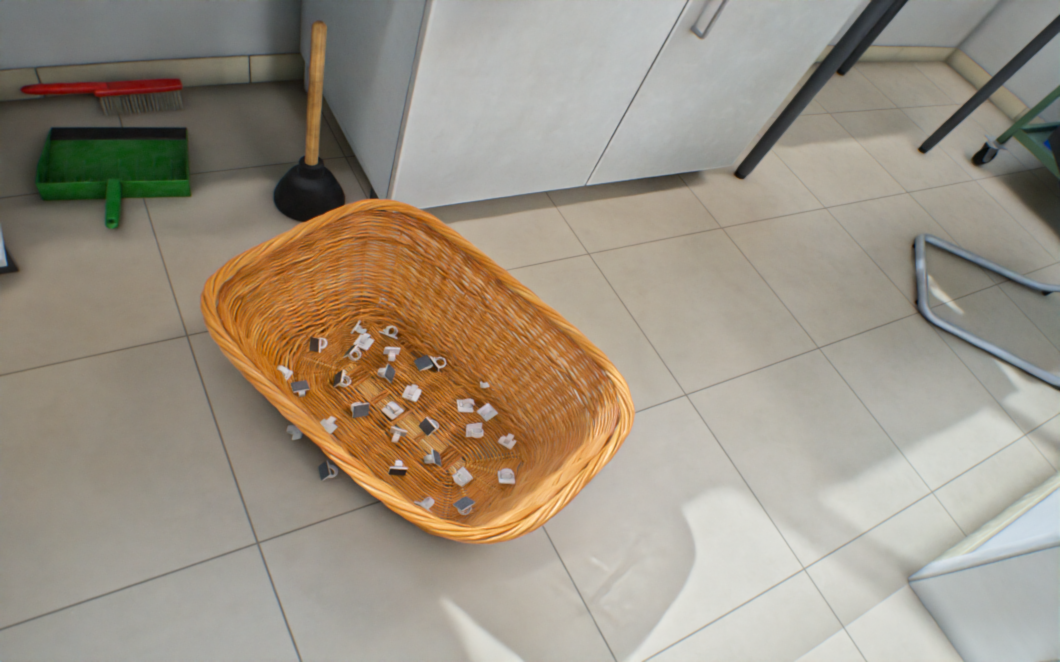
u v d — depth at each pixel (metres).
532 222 1.457
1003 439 1.498
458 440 1.092
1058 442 1.550
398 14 0.964
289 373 1.055
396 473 1.022
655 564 1.084
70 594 0.827
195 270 1.151
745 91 1.382
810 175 1.899
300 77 1.507
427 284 1.115
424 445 1.075
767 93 1.425
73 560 0.850
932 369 1.564
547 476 0.991
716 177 1.755
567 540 1.065
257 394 1.055
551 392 1.060
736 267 1.567
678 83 1.261
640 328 1.369
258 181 1.305
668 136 1.416
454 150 1.164
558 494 0.844
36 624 0.798
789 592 1.123
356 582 0.939
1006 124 2.570
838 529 1.225
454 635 0.935
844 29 2.263
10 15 1.115
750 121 1.503
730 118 1.455
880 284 1.696
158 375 1.026
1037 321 1.819
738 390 1.349
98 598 0.834
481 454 1.090
